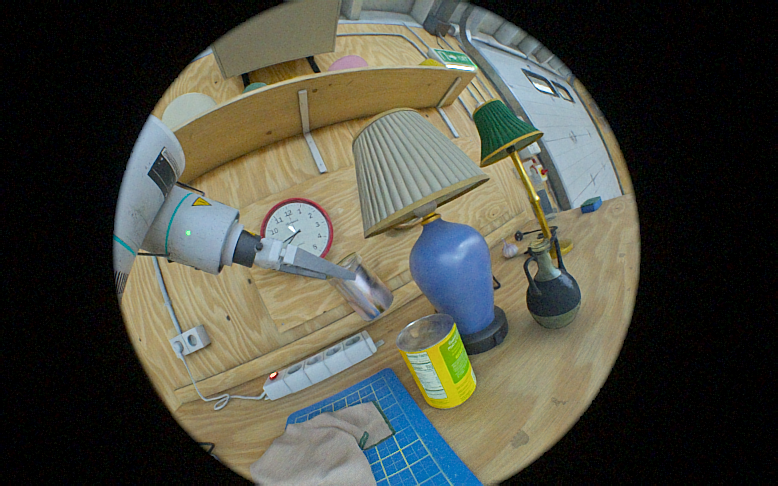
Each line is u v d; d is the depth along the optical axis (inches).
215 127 15.40
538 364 6.89
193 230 6.82
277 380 13.96
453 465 4.44
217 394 17.06
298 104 19.21
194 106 13.59
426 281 10.63
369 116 27.90
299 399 12.75
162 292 17.21
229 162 21.89
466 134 32.85
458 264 9.54
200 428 10.05
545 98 46.00
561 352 6.55
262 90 14.78
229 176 21.79
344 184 25.20
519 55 49.70
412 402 8.76
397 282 26.18
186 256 6.94
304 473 4.97
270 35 15.95
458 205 29.50
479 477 3.57
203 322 19.13
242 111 15.77
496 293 15.93
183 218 6.54
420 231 27.25
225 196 21.48
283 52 19.82
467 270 9.53
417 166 8.36
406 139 8.80
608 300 6.72
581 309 7.86
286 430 8.37
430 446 5.71
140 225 4.02
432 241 10.53
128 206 3.31
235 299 20.72
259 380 18.49
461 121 33.04
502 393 6.68
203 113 13.00
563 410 4.07
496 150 14.96
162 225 5.91
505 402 6.14
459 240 9.83
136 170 3.39
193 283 19.31
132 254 3.82
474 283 9.74
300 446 6.89
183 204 6.65
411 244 26.70
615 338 4.70
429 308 20.40
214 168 21.09
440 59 32.04
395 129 9.09
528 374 6.76
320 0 13.50
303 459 5.88
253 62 18.86
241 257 9.02
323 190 24.42
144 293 16.67
